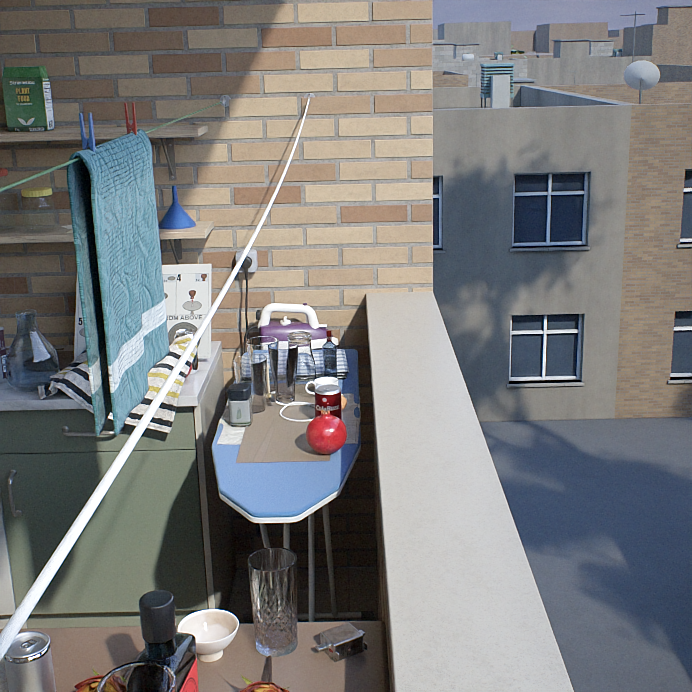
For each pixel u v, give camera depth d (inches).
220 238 124.63
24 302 126.97
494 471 72.25
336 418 89.68
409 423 81.98
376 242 124.91
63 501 113.07
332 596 119.17
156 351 71.99
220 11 116.96
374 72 118.94
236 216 123.82
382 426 81.48
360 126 120.70
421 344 103.89
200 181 122.59
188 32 117.54
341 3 116.62
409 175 122.51
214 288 126.56
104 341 61.91
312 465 88.08
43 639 50.50
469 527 63.90
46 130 116.11
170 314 119.87
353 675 56.85
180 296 120.30
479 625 53.01
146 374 66.19
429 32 117.58
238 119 120.54
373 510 135.42
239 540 136.71
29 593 14.38
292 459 89.32
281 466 88.04
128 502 113.11
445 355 99.94
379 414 84.19
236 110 120.13
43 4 116.64
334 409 96.59
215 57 118.35
